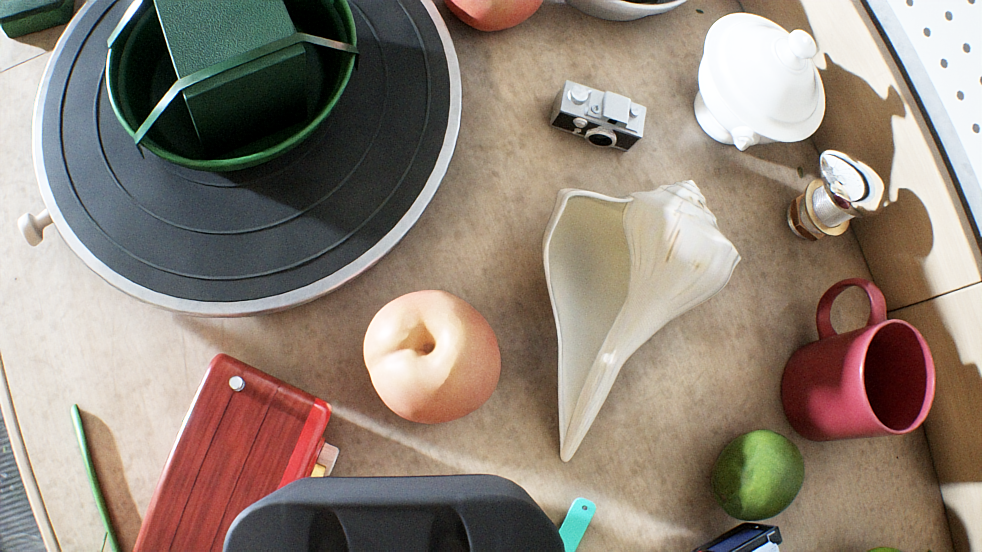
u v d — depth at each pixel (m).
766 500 0.420
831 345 0.463
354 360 0.438
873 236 0.534
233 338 0.423
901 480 0.514
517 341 0.466
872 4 0.472
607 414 0.468
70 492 0.372
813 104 0.472
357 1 0.453
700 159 0.534
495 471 0.442
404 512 0.087
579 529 0.433
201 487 0.307
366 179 0.425
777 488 0.420
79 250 0.373
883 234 0.522
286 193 0.411
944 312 0.478
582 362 0.453
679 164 0.528
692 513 0.465
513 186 0.492
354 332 0.443
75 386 0.389
